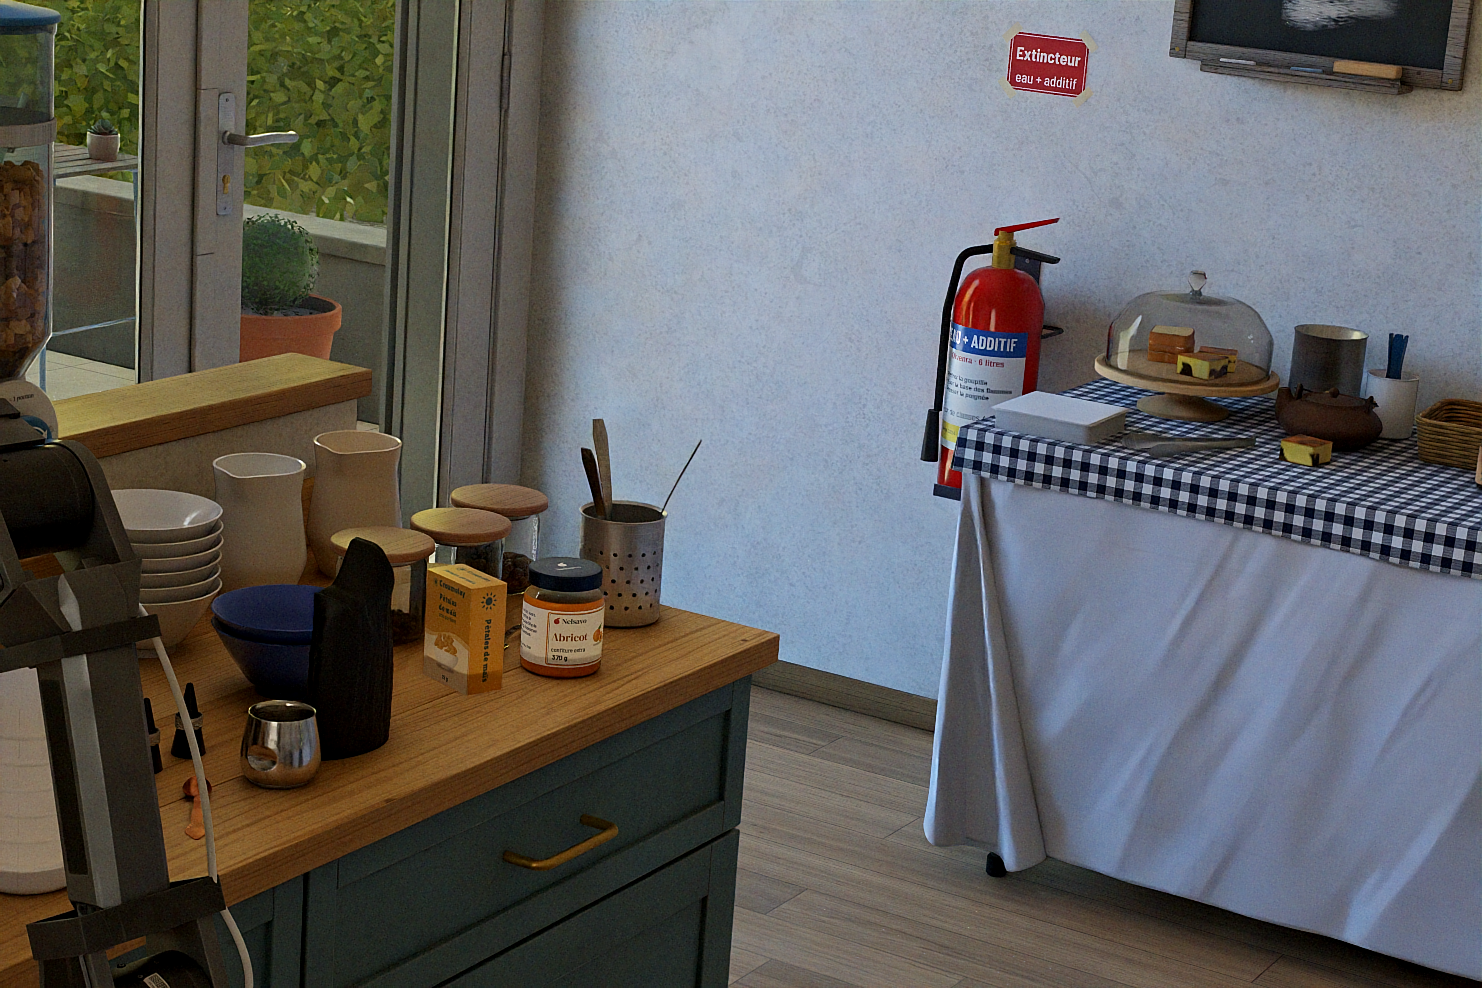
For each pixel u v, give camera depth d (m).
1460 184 4.536
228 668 2.569
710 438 5.379
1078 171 4.880
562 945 2.587
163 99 4.549
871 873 4.532
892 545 5.211
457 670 2.548
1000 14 4.904
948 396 4.907
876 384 5.167
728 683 2.723
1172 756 4.295
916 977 4.152
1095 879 4.578
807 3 5.100
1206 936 4.383
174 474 2.818
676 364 5.390
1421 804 4.102
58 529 1.514
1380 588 4.077
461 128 5.259
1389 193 4.600
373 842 2.299
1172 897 4.528
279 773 2.273
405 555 2.636
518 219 5.439
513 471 5.590
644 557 2.758
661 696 2.617
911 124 5.033
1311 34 4.609
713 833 2.794
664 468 5.448
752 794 4.841
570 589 2.588
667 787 2.711
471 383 5.430
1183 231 4.799
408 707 2.501
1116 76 4.812
